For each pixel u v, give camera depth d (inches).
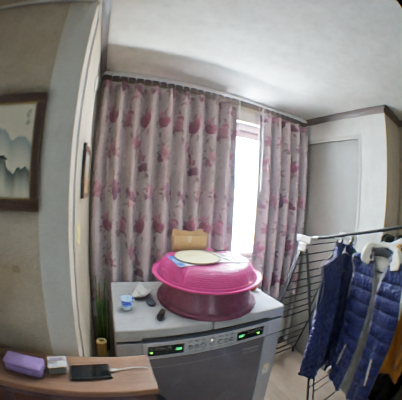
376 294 40.77
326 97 66.27
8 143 24.27
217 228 81.44
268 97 77.43
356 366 41.96
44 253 27.99
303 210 94.80
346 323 47.91
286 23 36.87
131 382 25.62
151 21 40.97
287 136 89.30
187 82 72.73
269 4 32.61
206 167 78.55
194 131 75.86
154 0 34.32
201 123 74.33
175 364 48.53
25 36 23.40
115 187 66.22
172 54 55.18
